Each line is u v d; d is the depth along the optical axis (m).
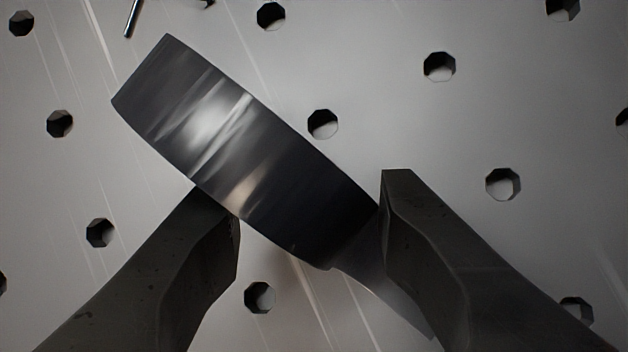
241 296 0.202
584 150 0.191
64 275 0.214
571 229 0.188
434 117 0.201
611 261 0.184
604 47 0.195
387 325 0.193
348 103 0.206
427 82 0.203
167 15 0.224
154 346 0.109
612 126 0.191
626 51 0.193
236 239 0.160
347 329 0.195
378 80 0.206
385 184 0.154
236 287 0.203
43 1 0.234
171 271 0.126
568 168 0.191
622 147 0.189
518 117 0.196
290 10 0.216
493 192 0.205
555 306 0.115
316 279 0.199
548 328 0.111
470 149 0.197
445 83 0.202
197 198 0.149
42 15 0.233
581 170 0.190
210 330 0.202
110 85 0.223
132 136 0.218
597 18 0.197
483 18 0.203
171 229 0.138
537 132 0.194
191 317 0.137
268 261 0.202
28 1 0.235
